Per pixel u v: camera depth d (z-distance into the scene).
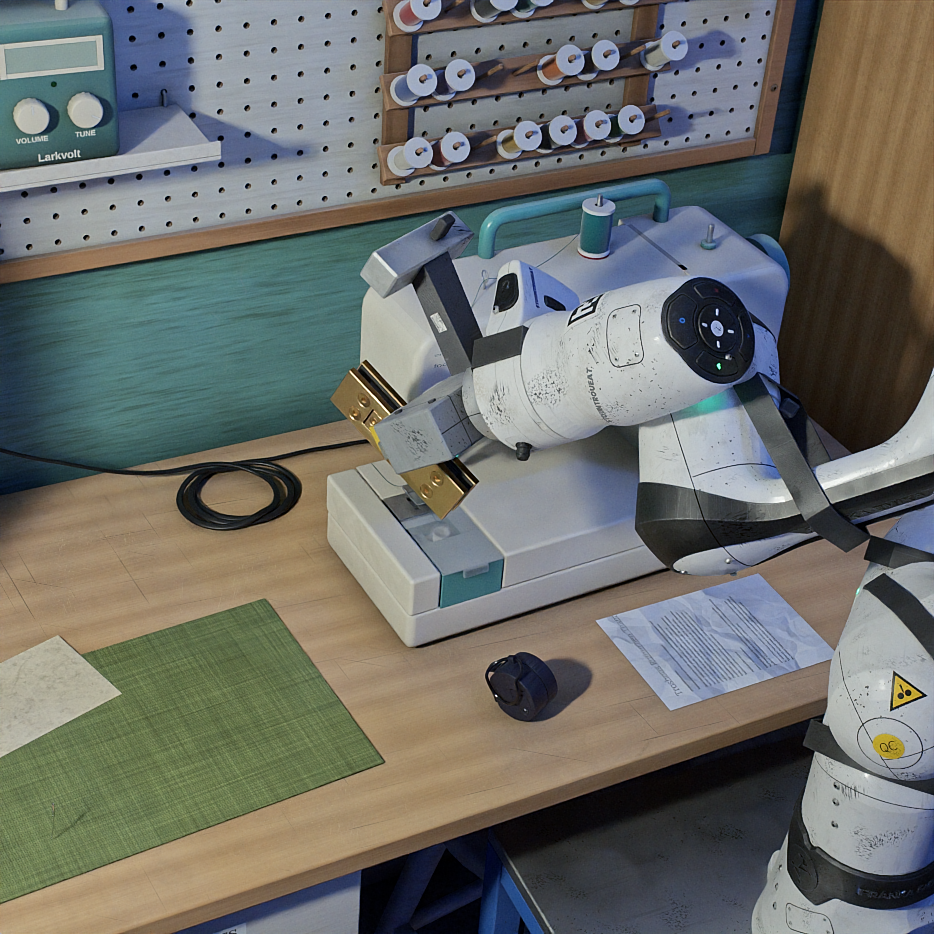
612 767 1.385
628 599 1.560
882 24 1.687
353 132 1.576
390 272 1.141
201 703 1.411
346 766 1.363
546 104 1.658
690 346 1.045
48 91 1.320
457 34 1.569
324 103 1.545
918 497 1.060
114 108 1.352
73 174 1.349
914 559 1.192
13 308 1.543
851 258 1.809
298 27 1.492
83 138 1.354
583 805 1.506
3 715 1.383
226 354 1.678
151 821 1.302
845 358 1.856
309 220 1.598
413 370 1.361
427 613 1.458
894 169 1.717
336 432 1.750
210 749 1.368
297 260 1.655
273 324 1.684
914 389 1.763
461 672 1.465
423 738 1.397
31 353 1.577
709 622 1.540
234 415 1.723
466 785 1.357
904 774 1.129
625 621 1.533
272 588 1.540
